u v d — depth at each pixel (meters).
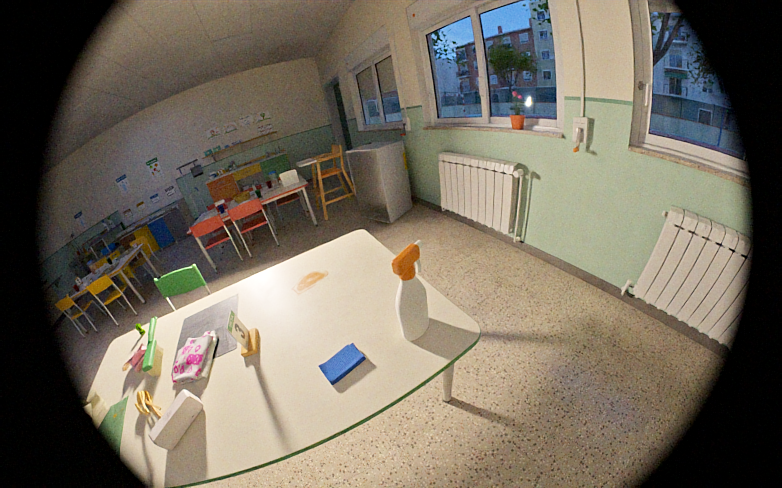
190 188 3.572
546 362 0.866
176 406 0.297
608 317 0.933
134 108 2.162
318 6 1.984
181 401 0.313
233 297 0.777
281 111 4.117
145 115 2.508
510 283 1.409
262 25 1.996
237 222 3.572
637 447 0.324
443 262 1.755
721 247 0.349
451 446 0.649
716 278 0.375
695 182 0.471
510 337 1.059
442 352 0.488
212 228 1.985
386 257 0.880
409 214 2.616
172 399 0.359
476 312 1.269
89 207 2.156
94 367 0.786
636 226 0.828
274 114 4.063
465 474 0.530
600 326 0.910
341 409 0.390
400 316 0.484
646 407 0.437
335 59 3.217
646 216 0.760
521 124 1.284
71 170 1.671
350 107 3.481
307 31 2.648
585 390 0.663
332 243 1.047
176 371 0.433
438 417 0.778
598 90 0.762
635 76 0.595
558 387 0.734
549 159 1.210
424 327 0.535
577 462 0.414
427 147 2.260
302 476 0.561
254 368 0.490
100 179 2.221
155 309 1.616
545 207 1.369
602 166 0.918
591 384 0.673
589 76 0.766
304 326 0.622
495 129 1.445
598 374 0.697
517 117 1.261
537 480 0.421
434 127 1.991
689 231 0.530
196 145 3.376
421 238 2.121
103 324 1.334
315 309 0.682
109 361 0.410
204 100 3.147
